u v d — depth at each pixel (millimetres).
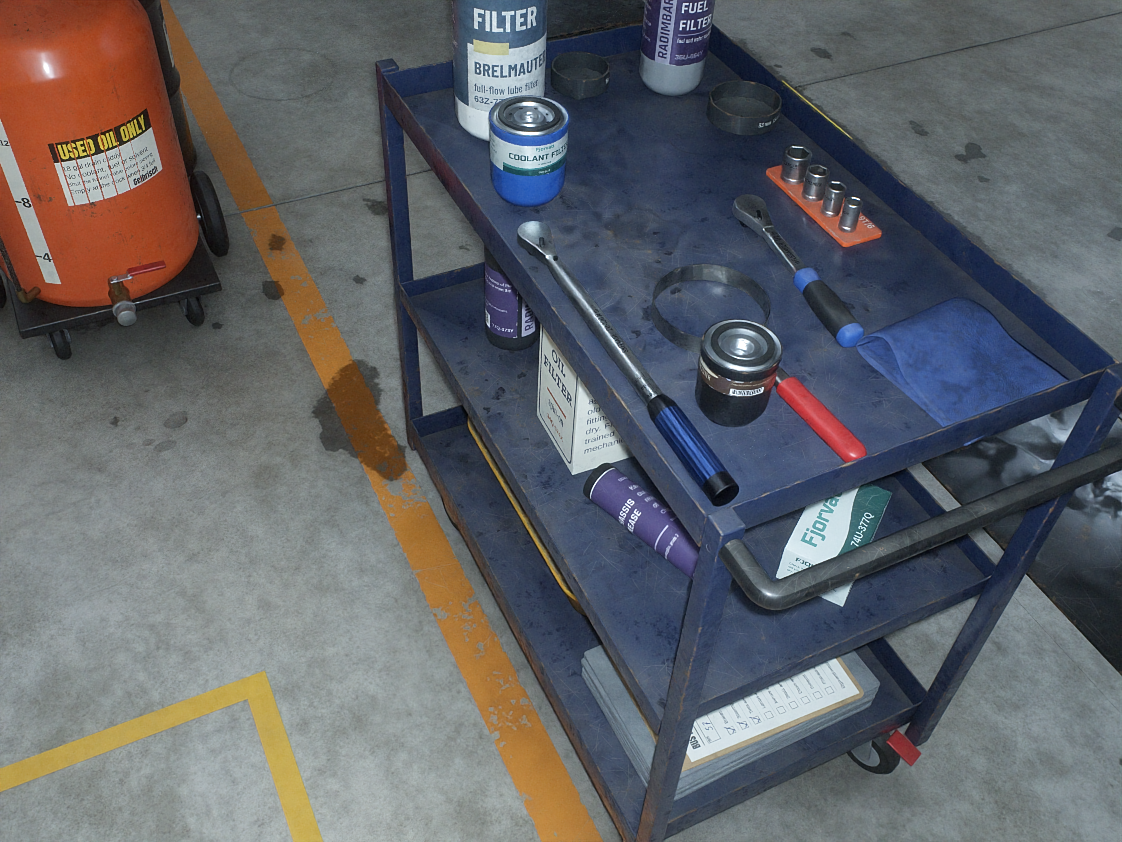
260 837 1642
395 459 2177
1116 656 1929
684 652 1093
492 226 1243
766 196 1376
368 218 2733
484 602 1951
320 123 3029
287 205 2756
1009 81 3359
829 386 1139
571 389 1411
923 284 1265
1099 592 2025
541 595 1762
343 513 2078
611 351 1128
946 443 1069
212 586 1950
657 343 1174
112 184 2028
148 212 2120
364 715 1788
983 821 1708
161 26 2582
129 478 2115
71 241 2069
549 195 1321
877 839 1680
